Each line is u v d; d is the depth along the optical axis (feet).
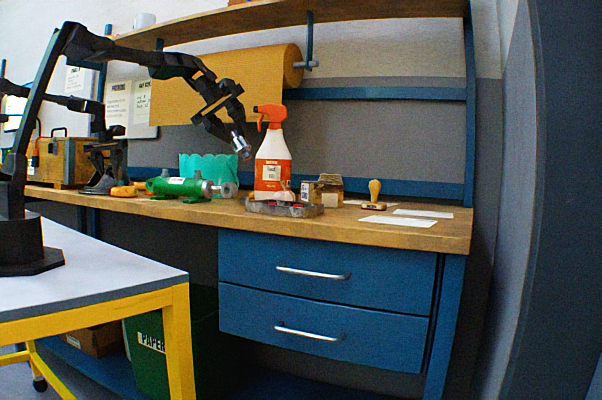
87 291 1.621
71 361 4.390
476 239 3.917
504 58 3.171
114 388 3.990
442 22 3.903
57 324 1.454
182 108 4.465
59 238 2.615
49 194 3.838
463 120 3.906
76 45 2.012
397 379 4.348
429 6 3.502
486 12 3.675
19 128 1.908
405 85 4.147
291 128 4.754
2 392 3.932
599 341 1.253
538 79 1.442
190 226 5.499
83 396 4.474
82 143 4.094
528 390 1.399
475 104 3.700
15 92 3.061
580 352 1.294
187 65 2.870
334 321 2.595
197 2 5.277
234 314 2.938
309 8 3.876
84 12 6.525
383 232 2.326
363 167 4.411
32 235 1.854
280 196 3.281
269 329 2.814
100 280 1.800
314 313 2.654
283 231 2.605
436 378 2.307
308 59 4.000
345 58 4.414
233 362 4.249
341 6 3.766
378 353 2.473
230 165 3.814
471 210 3.529
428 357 2.392
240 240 2.869
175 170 5.384
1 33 8.569
